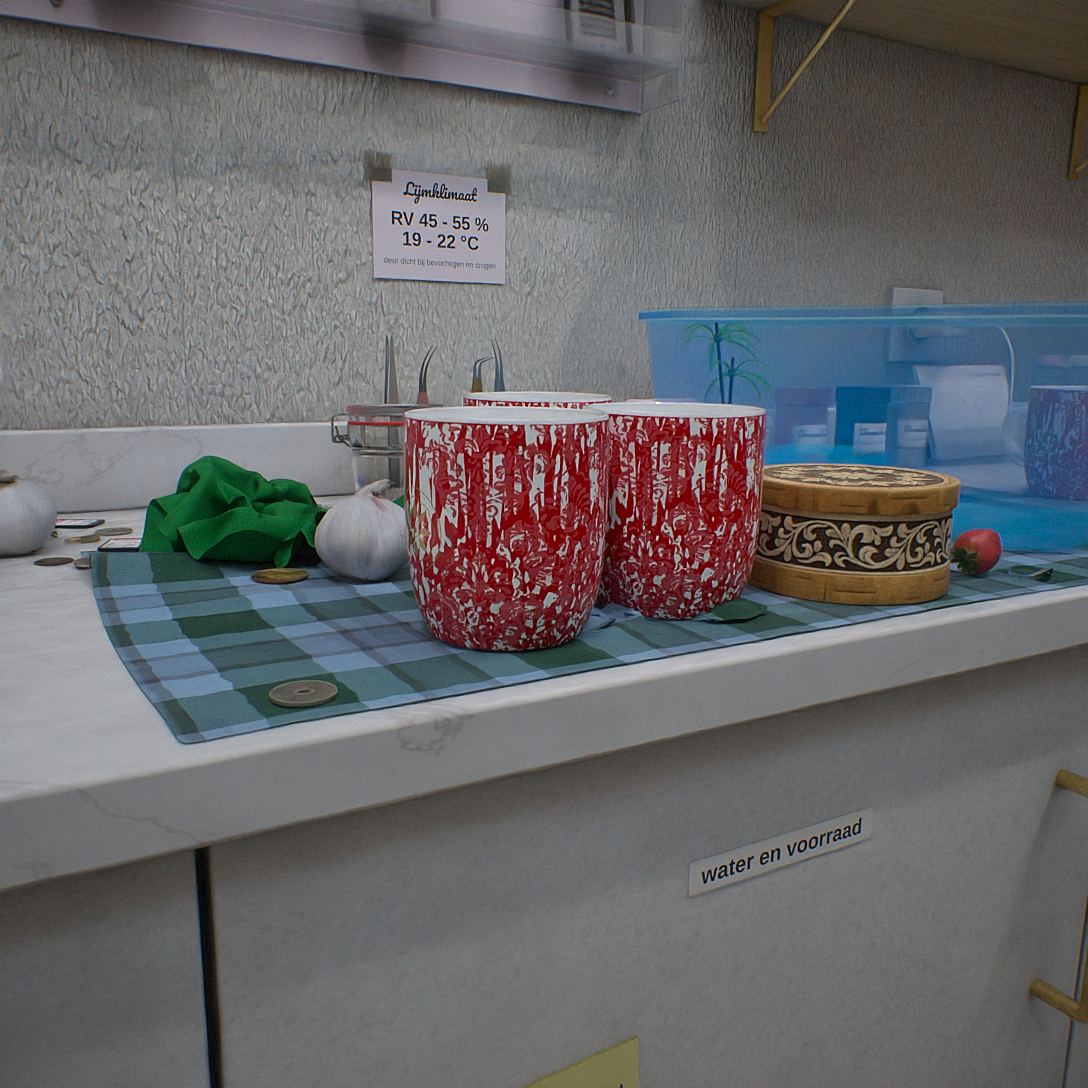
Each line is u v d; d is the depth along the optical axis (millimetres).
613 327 921
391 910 347
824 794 450
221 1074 330
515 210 851
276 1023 332
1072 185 1212
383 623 428
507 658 384
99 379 713
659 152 912
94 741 303
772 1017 460
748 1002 449
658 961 416
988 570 530
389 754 323
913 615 458
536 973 385
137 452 720
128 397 725
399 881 346
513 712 344
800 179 1000
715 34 919
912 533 466
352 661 378
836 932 472
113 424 723
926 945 510
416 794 331
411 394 834
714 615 435
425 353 833
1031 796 534
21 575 517
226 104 722
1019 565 542
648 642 404
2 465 678
